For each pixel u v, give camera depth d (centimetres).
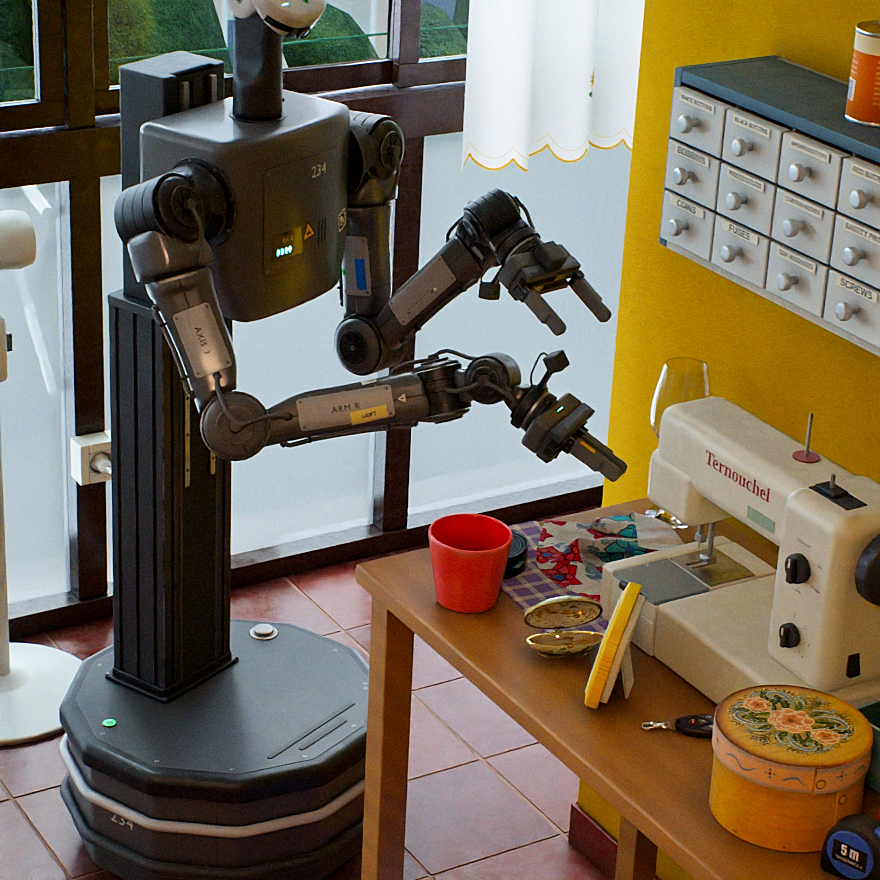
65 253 398.8
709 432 261.9
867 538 242.4
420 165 428.5
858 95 257.8
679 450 266.1
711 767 248.3
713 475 261.0
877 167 249.5
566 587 285.3
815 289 260.6
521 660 268.1
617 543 292.3
